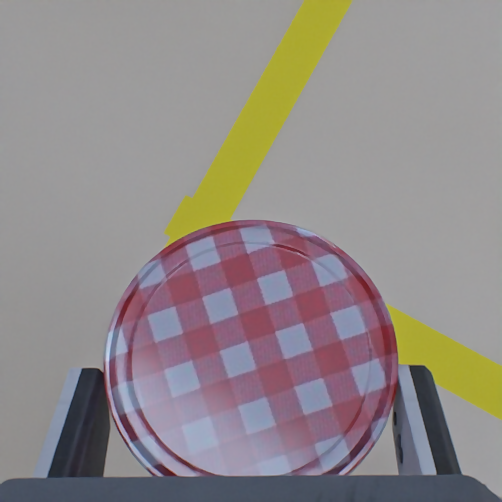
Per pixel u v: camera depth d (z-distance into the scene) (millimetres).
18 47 552
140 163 532
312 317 264
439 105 518
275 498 202
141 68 541
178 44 541
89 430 246
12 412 517
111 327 268
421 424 242
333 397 258
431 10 528
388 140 518
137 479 207
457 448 488
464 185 510
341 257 270
